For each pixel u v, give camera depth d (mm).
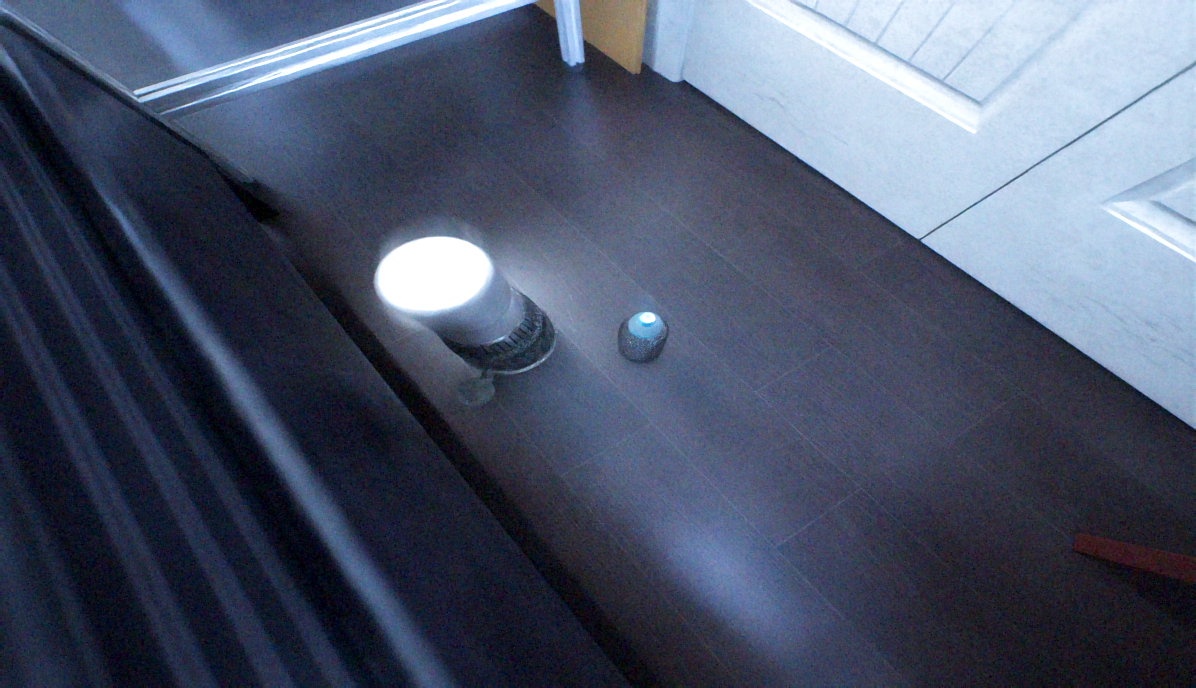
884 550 580
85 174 359
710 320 712
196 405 301
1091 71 447
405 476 367
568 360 686
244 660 199
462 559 335
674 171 835
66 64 499
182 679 176
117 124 473
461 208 802
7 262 267
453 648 253
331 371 412
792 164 840
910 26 543
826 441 636
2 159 339
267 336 366
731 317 714
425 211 800
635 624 548
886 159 694
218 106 907
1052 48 462
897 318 712
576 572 571
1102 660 532
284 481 265
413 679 226
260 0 1045
